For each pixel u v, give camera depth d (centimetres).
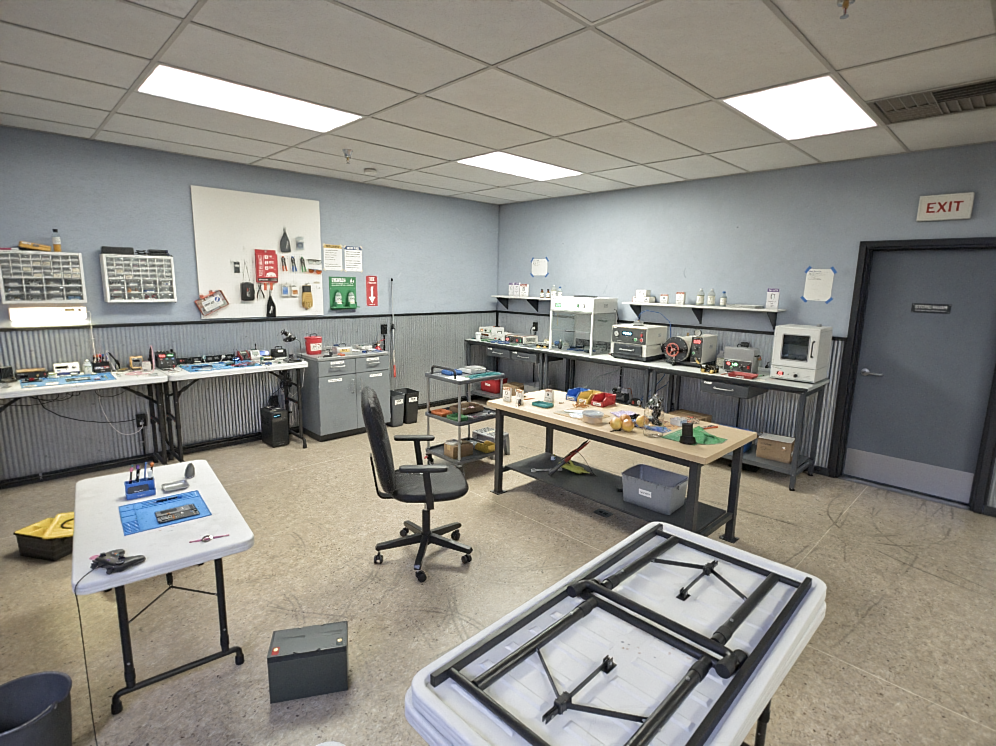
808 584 161.9
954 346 413.9
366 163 493.5
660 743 107.6
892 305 439.6
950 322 414.1
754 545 347.3
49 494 405.0
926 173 406.7
